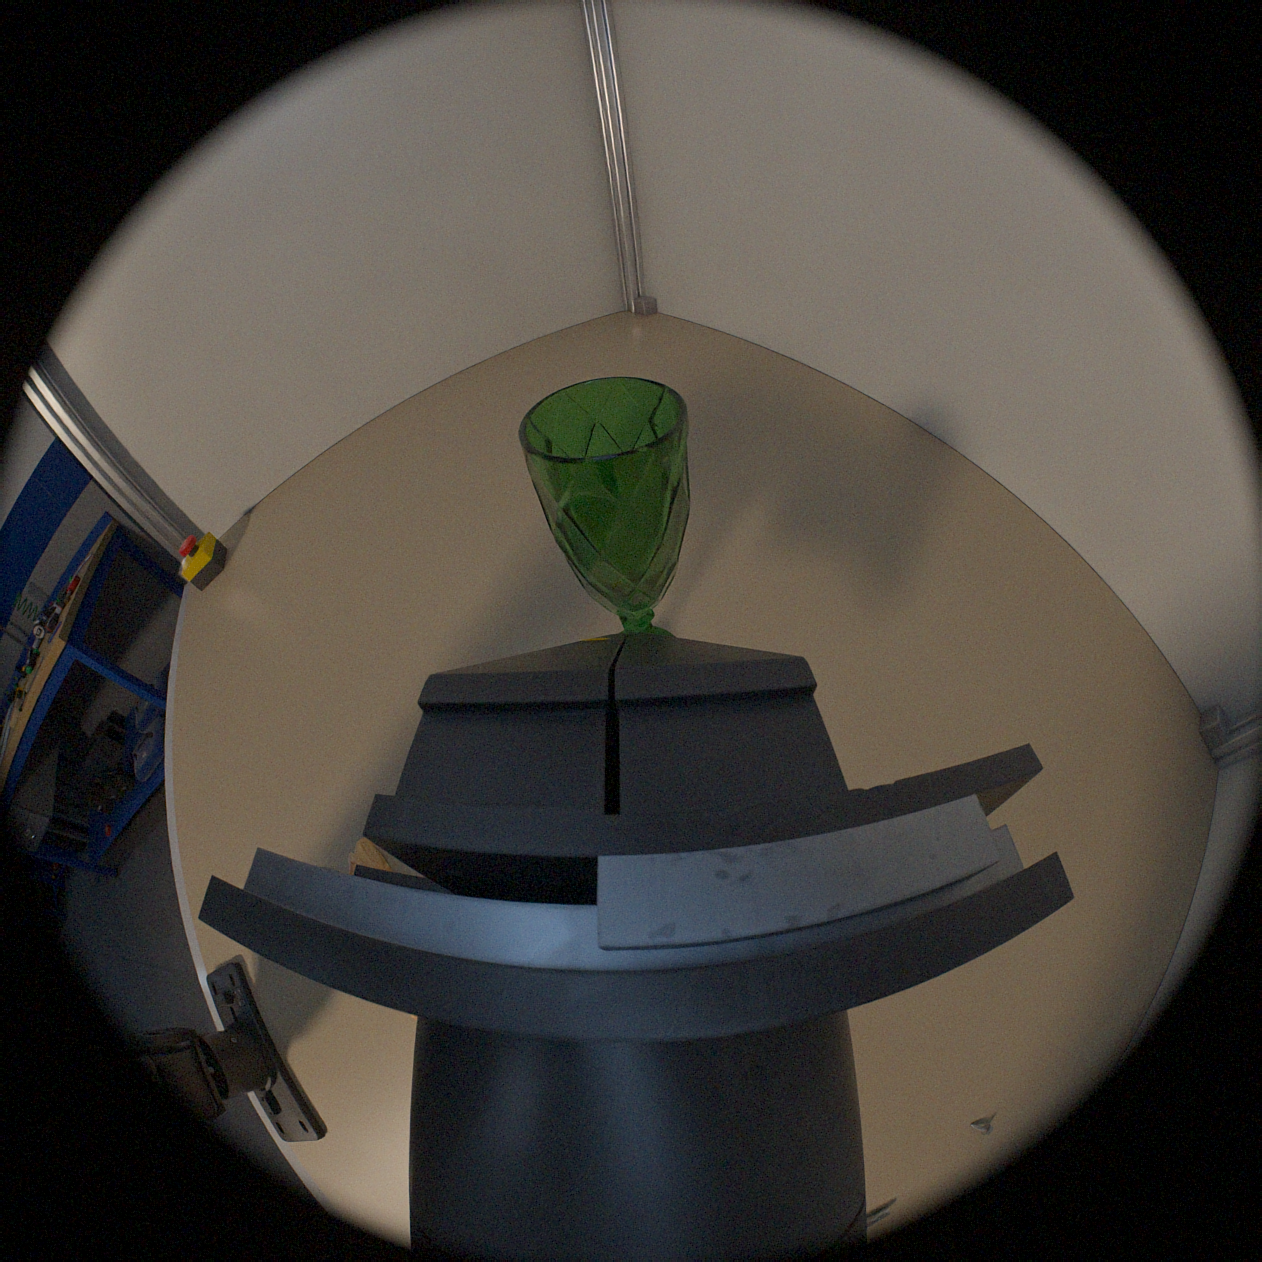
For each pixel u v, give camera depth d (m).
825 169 0.257
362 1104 0.127
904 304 0.336
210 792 0.271
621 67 0.241
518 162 0.375
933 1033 0.136
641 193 0.486
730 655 0.057
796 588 0.324
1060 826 0.185
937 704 0.259
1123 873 0.140
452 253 0.464
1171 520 0.167
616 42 0.189
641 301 0.683
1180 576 0.175
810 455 0.412
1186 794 0.138
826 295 0.418
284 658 0.347
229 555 0.479
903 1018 0.149
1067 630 0.267
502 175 0.384
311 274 0.346
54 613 0.401
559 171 0.420
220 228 0.182
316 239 0.306
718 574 0.339
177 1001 0.508
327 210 0.279
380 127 0.209
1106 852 0.157
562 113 0.316
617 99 0.304
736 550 0.350
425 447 0.510
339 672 0.329
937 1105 0.098
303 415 0.510
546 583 0.352
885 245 0.292
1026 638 0.271
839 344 0.462
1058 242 0.122
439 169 0.324
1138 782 0.173
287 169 0.181
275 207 0.219
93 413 0.193
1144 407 0.146
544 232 0.515
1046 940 0.143
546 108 0.298
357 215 0.316
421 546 0.399
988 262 0.207
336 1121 0.110
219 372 0.346
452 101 0.224
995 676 0.260
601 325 0.695
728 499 0.384
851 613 0.307
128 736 0.980
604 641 0.101
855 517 0.359
